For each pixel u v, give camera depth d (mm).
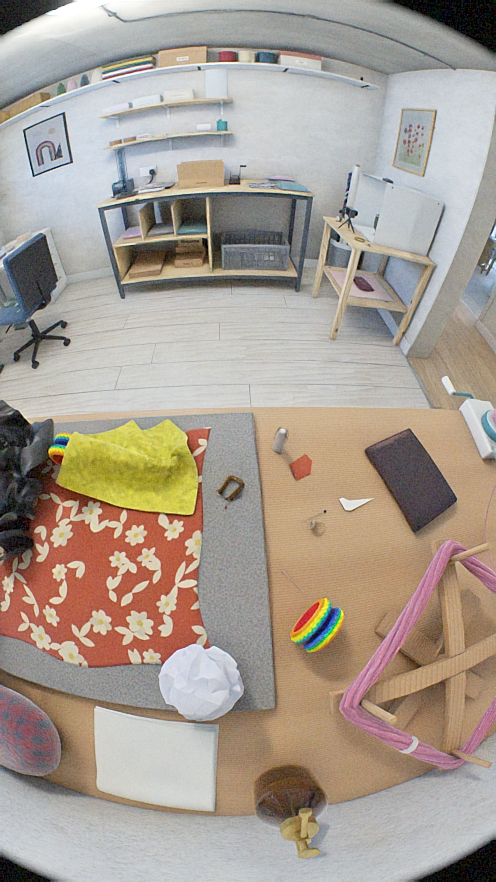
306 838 68
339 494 378
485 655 200
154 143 1441
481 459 403
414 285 1610
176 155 1572
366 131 1255
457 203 922
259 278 2178
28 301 1404
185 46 542
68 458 330
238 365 1781
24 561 307
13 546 310
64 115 958
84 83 690
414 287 1616
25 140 1033
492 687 201
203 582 308
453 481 383
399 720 201
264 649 268
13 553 289
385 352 1893
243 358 1817
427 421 444
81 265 2408
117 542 330
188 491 361
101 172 1593
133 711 230
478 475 387
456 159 729
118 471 356
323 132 1348
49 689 230
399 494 359
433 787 108
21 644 248
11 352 1971
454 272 1223
